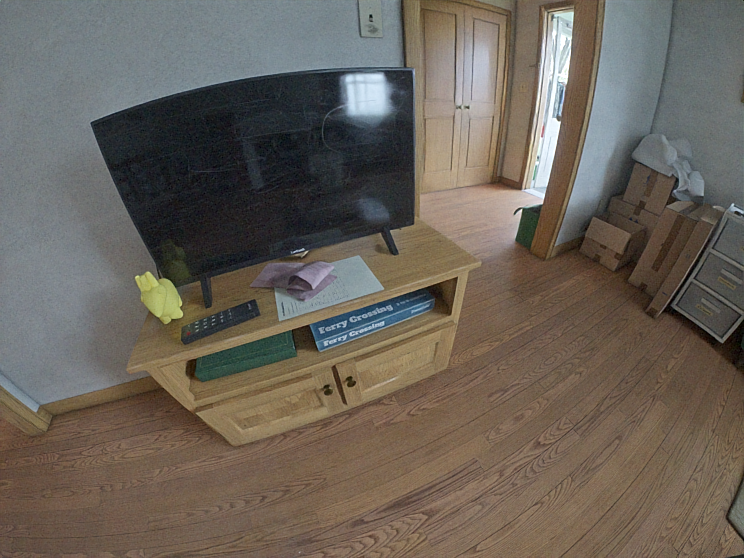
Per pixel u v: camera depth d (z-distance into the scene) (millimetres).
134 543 486
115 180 413
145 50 423
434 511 616
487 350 1082
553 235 1494
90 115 441
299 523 606
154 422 859
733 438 486
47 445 684
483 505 609
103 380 862
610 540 433
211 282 684
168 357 467
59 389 779
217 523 587
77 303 667
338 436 834
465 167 2859
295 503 654
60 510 492
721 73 718
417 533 571
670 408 688
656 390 767
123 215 616
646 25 814
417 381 993
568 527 502
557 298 1303
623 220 1493
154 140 411
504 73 2301
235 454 779
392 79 519
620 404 768
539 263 1591
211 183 506
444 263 674
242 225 586
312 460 768
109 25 346
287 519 614
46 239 527
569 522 512
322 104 503
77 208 539
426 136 2468
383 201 695
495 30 1994
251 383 656
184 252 561
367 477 716
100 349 789
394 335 768
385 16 581
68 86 374
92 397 866
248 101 446
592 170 1319
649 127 1336
